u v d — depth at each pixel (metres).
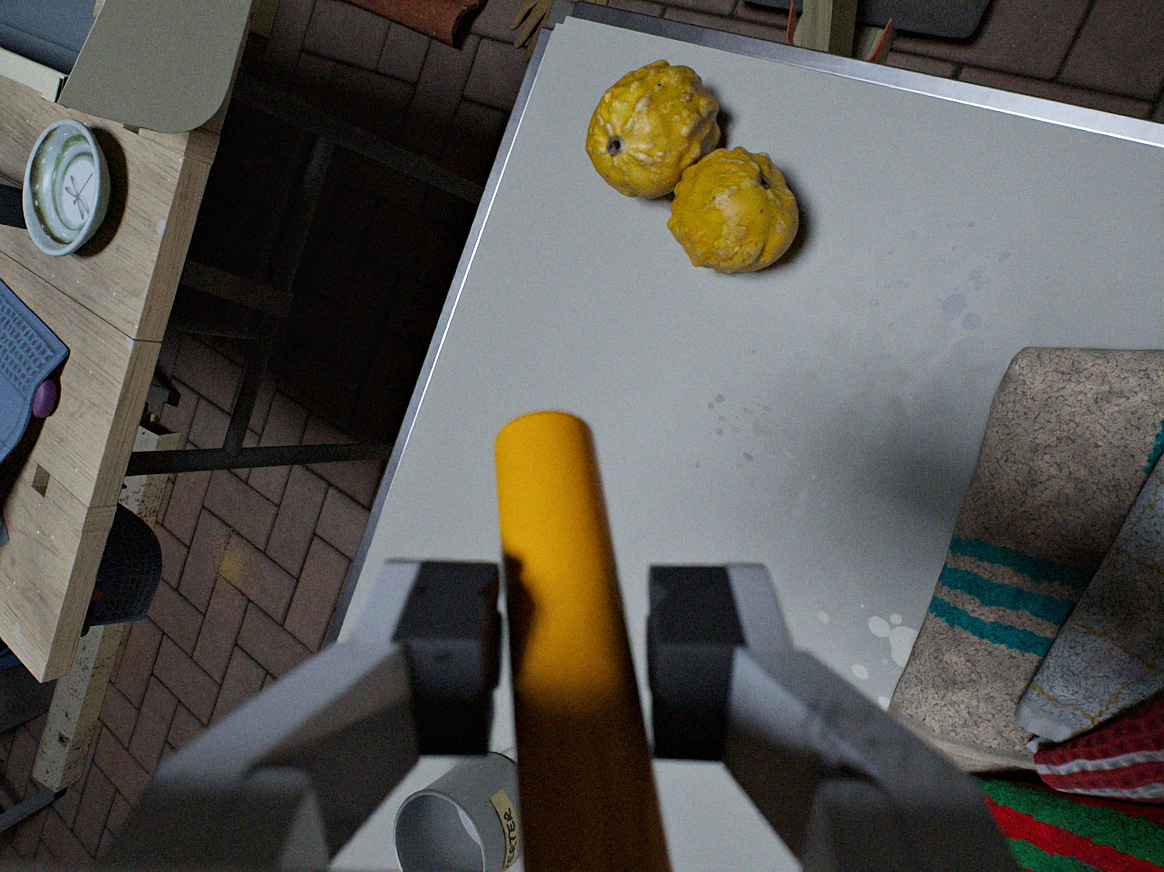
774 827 0.079
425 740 0.086
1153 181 0.330
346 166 1.518
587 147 0.397
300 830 0.060
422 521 0.523
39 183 0.545
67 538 0.554
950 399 0.367
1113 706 0.289
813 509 0.398
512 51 1.324
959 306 0.365
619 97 0.379
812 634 0.398
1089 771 0.285
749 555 0.414
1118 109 0.909
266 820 0.059
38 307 0.575
